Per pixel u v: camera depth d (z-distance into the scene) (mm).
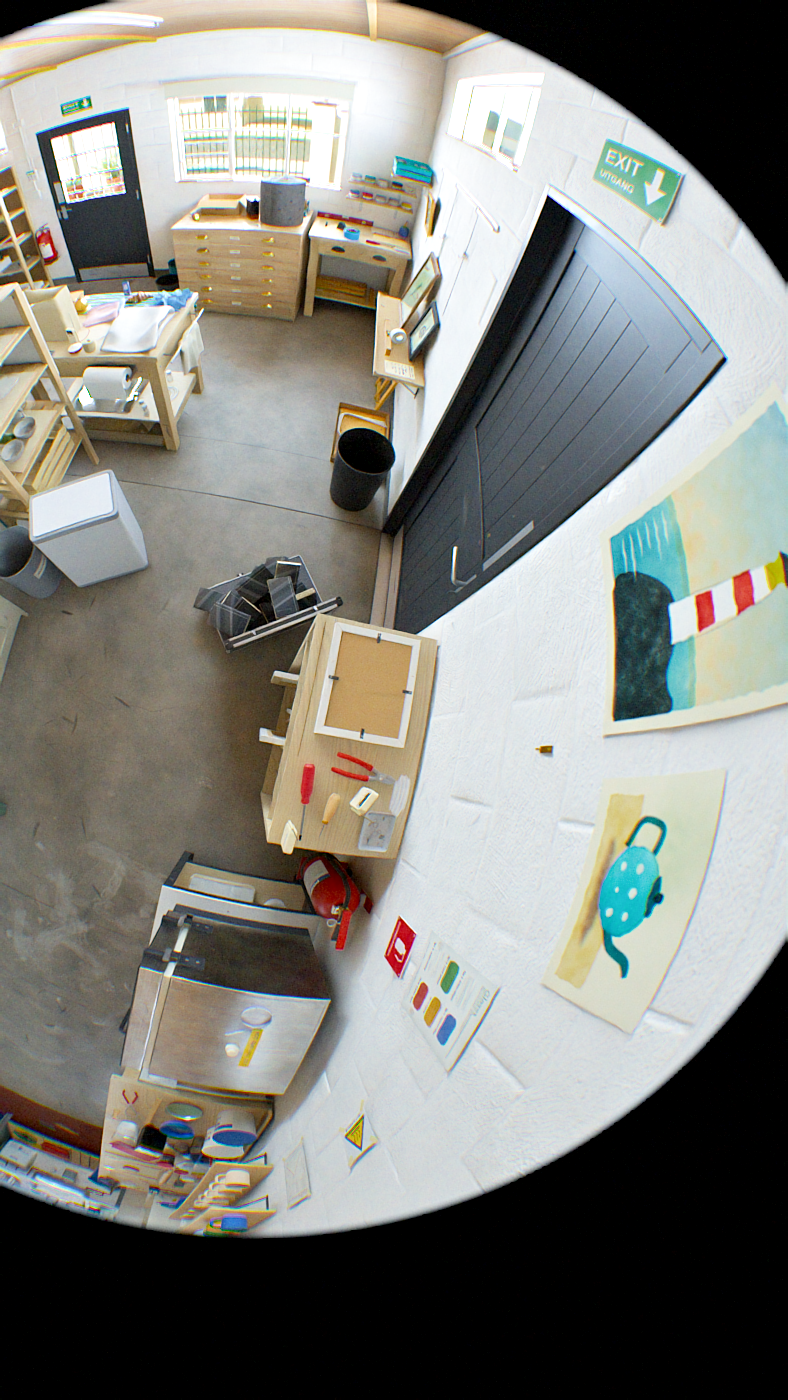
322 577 2253
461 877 634
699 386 218
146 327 1770
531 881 436
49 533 1671
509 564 800
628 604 398
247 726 2036
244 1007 741
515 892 460
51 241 2558
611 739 384
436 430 1474
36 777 1939
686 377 238
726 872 111
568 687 517
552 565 623
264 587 2017
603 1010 150
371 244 2093
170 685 2092
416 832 924
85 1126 974
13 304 1263
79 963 1614
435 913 661
